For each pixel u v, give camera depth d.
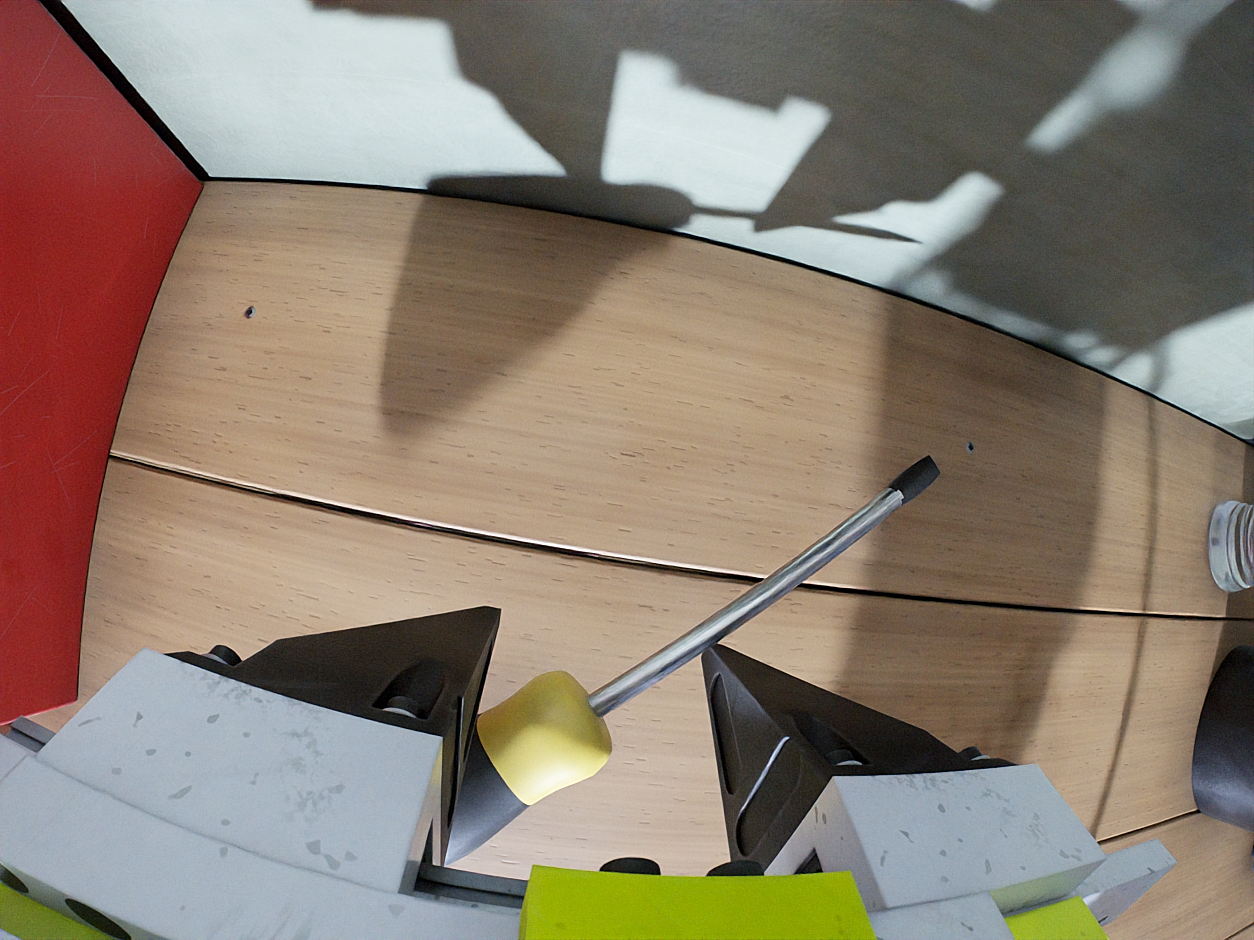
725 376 0.186
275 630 0.152
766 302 0.193
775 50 0.106
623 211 0.186
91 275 0.124
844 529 0.127
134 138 0.124
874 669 0.178
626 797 0.160
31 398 0.110
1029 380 0.208
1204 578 0.214
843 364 0.194
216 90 0.124
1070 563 0.198
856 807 0.057
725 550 0.177
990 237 0.154
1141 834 0.186
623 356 0.182
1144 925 0.178
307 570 0.157
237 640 0.149
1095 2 0.067
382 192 0.179
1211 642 0.209
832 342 0.195
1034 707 0.186
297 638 0.072
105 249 0.128
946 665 0.182
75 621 0.134
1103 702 0.192
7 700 0.101
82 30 0.089
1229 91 0.069
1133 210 0.117
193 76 0.116
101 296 0.131
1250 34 0.055
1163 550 0.210
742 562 0.177
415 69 0.123
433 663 0.079
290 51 0.112
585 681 0.165
